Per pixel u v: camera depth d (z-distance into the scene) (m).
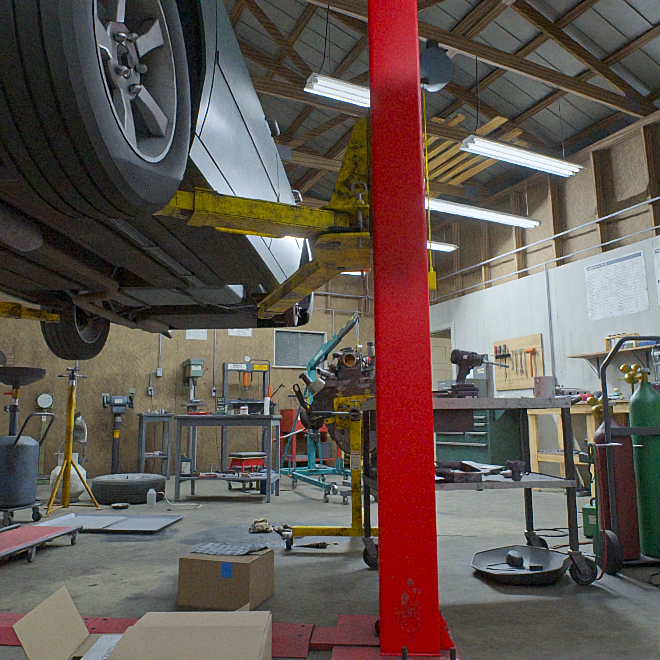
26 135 0.966
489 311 7.318
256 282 3.167
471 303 7.656
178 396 7.920
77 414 5.259
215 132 1.750
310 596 2.399
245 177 2.137
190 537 3.622
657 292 5.211
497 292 7.204
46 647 1.478
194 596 2.252
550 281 6.414
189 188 1.849
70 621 1.667
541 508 4.660
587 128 6.140
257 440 8.321
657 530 2.800
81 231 2.284
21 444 4.046
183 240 2.415
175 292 3.288
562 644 1.840
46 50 0.895
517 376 6.760
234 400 7.881
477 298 7.550
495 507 4.755
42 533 3.228
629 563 2.726
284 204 1.833
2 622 1.957
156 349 7.886
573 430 5.983
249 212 1.777
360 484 3.250
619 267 5.600
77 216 1.200
